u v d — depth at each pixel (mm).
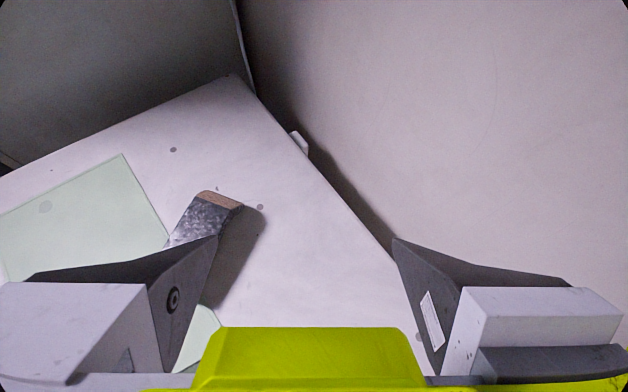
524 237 327
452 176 370
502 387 62
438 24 276
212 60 666
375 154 495
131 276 81
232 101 571
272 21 542
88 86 543
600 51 190
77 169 486
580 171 241
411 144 403
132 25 510
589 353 70
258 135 538
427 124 358
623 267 252
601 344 72
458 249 442
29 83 480
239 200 479
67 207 455
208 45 631
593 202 246
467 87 286
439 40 284
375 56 369
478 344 71
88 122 596
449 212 413
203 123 543
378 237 676
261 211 472
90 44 493
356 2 346
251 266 433
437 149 367
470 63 271
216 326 393
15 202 455
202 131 535
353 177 615
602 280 276
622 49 179
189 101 565
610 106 202
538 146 260
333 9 386
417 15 289
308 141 717
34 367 51
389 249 660
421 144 386
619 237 242
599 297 75
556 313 69
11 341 56
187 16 556
